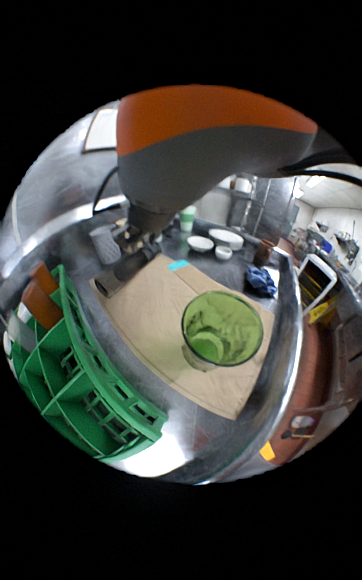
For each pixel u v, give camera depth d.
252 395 0.140
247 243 0.629
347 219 0.752
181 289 0.328
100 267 0.362
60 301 0.168
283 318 0.267
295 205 3.389
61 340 0.113
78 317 0.181
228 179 0.543
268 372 0.172
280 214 1.012
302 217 3.489
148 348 0.200
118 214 0.386
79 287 0.276
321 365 0.680
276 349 0.207
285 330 0.220
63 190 0.126
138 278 0.341
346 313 0.502
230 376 0.173
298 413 0.317
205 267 0.420
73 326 0.112
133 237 0.191
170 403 0.127
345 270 0.961
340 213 0.991
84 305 0.236
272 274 0.450
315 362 0.745
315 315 1.166
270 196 0.953
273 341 0.230
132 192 0.068
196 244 0.533
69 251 0.270
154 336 0.221
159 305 0.280
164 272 0.374
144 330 0.227
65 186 0.123
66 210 0.190
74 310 0.203
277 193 0.876
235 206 1.299
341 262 1.125
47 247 0.171
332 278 0.683
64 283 0.171
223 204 1.159
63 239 0.225
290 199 0.827
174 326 0.245
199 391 0.150
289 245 4.210
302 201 3.024
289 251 3.481
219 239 0.497
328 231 1.739
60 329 0.111
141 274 0.356
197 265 0.424
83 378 0.075
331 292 1.322
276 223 1.109
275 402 0.086
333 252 1.211
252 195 0.480
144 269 0.375
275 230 1.167
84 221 0.272
